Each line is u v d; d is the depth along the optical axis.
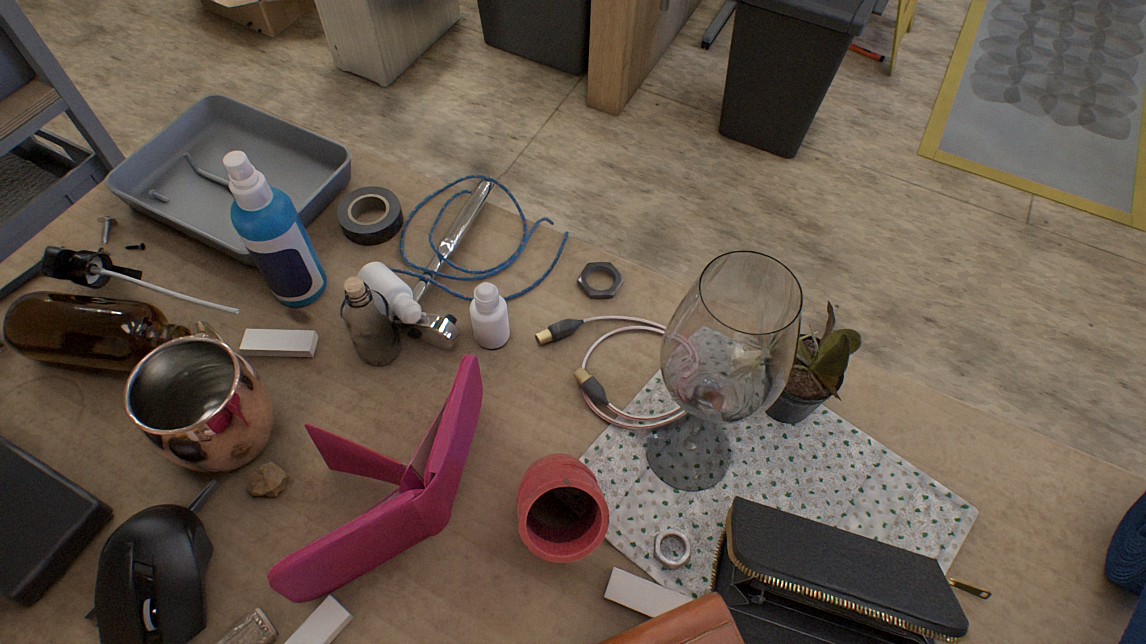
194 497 0.552
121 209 0.715
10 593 0.482
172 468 0.565
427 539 0.536
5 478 0.526
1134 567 0.491
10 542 0.500
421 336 0.623
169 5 2.240
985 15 2.255
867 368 0.623
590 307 0.655
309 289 0.636
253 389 0.525
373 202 0.711
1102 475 0.570
